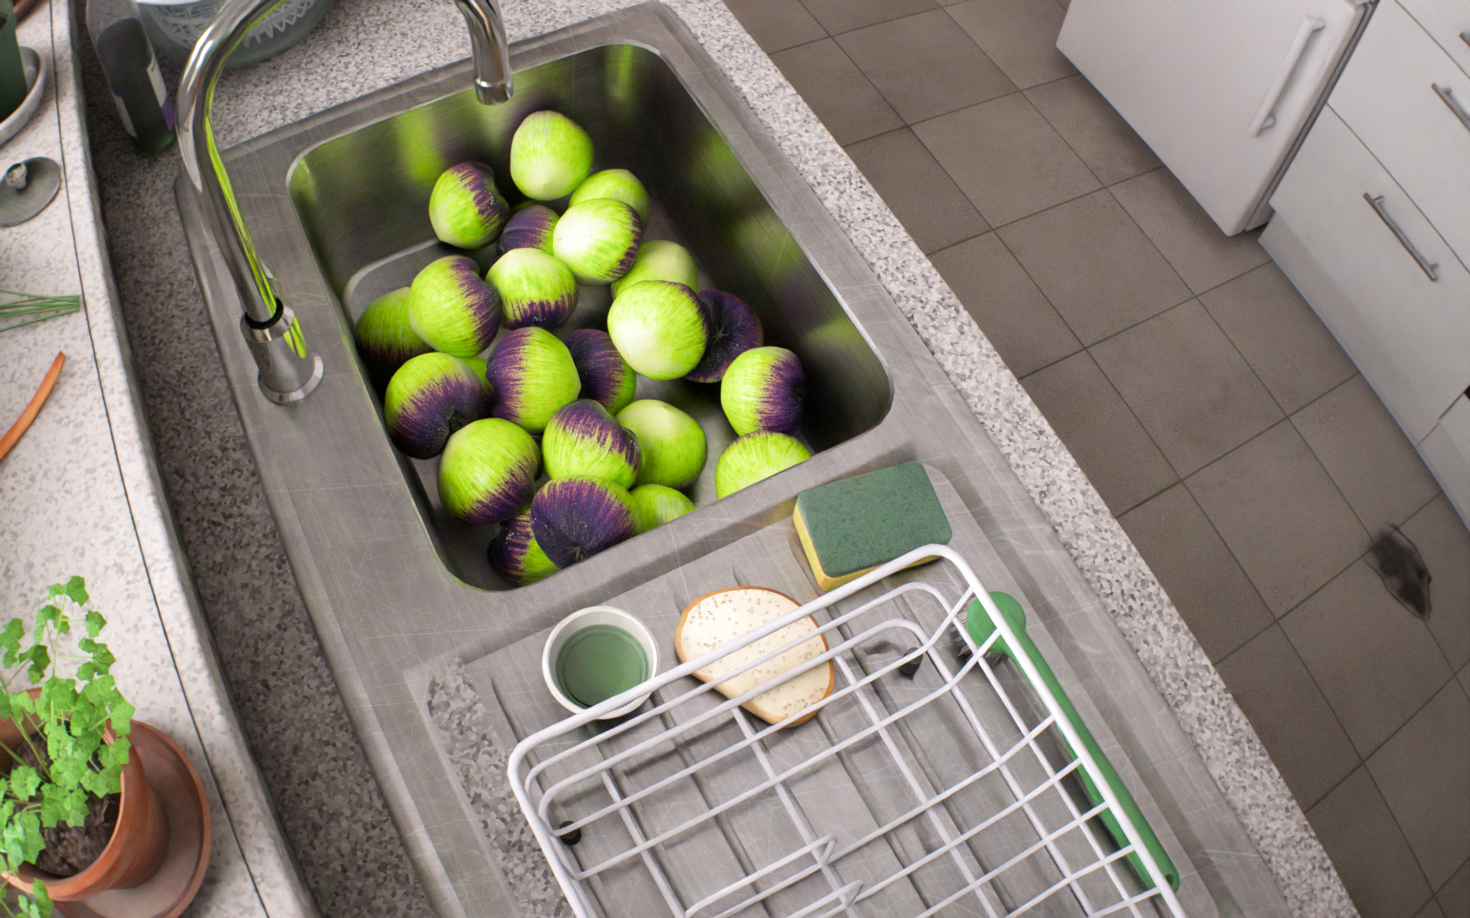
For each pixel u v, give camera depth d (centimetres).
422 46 101.9
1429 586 184.9
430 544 78.2
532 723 73.3
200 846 53.1
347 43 101.8
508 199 113.1
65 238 71.9
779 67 232.3
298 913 52.8
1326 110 181.1
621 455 88.6
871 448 84.0
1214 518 188.4
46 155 75.7
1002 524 81.8
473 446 86.6
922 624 78.5
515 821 69.7
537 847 69.0
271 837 54.9
